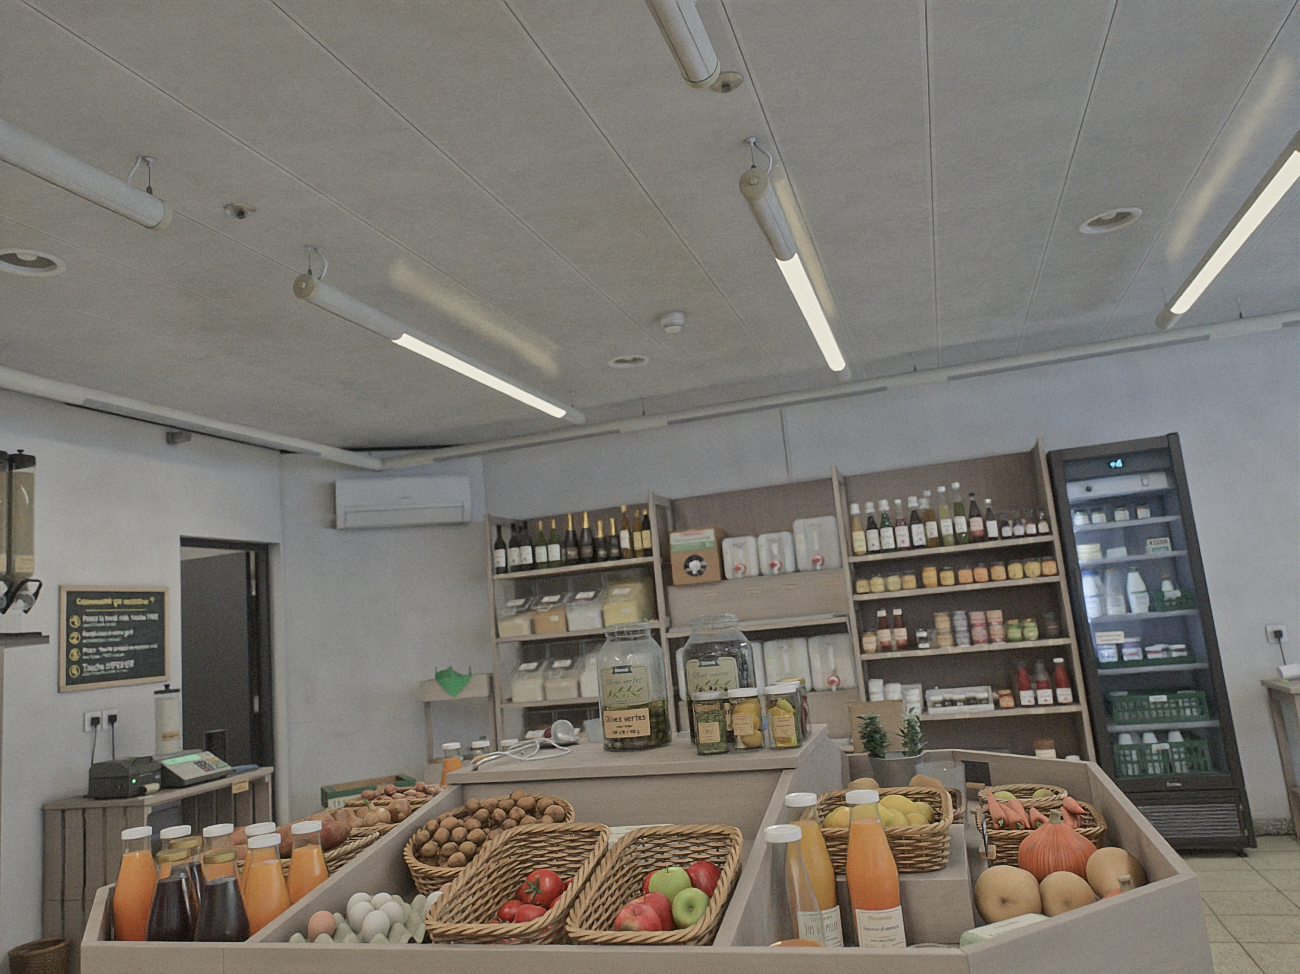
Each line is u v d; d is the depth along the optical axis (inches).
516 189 105.34
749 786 74.12
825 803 75.33
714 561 204.73
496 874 62.80
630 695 85.10
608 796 77.49
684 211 115.08
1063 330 184.88
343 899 64.62
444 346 141.80
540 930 52.04
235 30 74.49
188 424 167.48
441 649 228.31
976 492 201.11
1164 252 145.84
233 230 108.76
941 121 99.22
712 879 58.14
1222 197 126.51
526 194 106.76
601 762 79.43
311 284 112.45
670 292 142.79
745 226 121.22
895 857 62.02
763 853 58.57
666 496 223.75
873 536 192.56
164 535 187.94
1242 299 175.28
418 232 113.90
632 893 66.33
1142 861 64.30
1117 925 48.65
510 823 70.86
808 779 78.09
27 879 151.42
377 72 81.64
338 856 79.29
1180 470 174.43
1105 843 78.78
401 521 225.99
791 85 89.75
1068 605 178.80
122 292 123.38
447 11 74.63
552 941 52.69
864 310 160.46
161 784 158.62
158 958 57.32
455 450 218.63
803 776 75.98
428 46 78.76
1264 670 182.22
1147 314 179.25
